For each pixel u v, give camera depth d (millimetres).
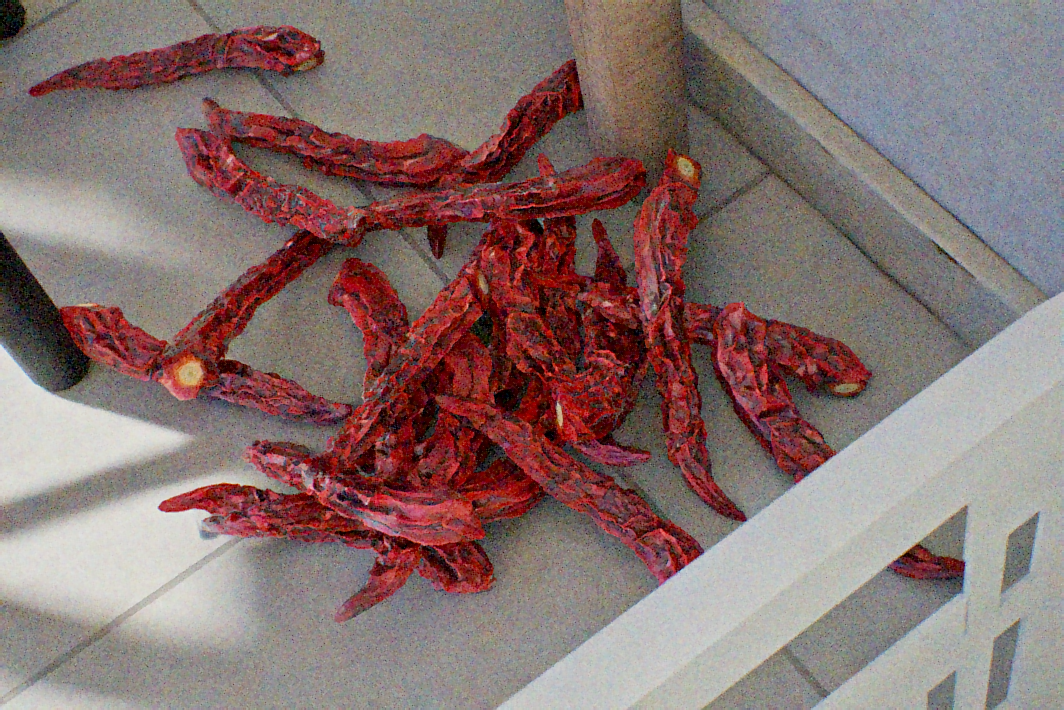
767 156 747
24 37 851
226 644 669
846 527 388
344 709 649
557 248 720
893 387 692
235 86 818
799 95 710
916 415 401
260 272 729
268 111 807
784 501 394
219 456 713
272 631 670
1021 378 402
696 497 677
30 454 725
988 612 460
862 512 390
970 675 479
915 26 616
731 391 672
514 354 692
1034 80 575
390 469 657
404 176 763
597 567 667
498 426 661
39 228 788
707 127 771
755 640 390
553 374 679
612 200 716
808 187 731
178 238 775
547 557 672
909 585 648
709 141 767
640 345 697
